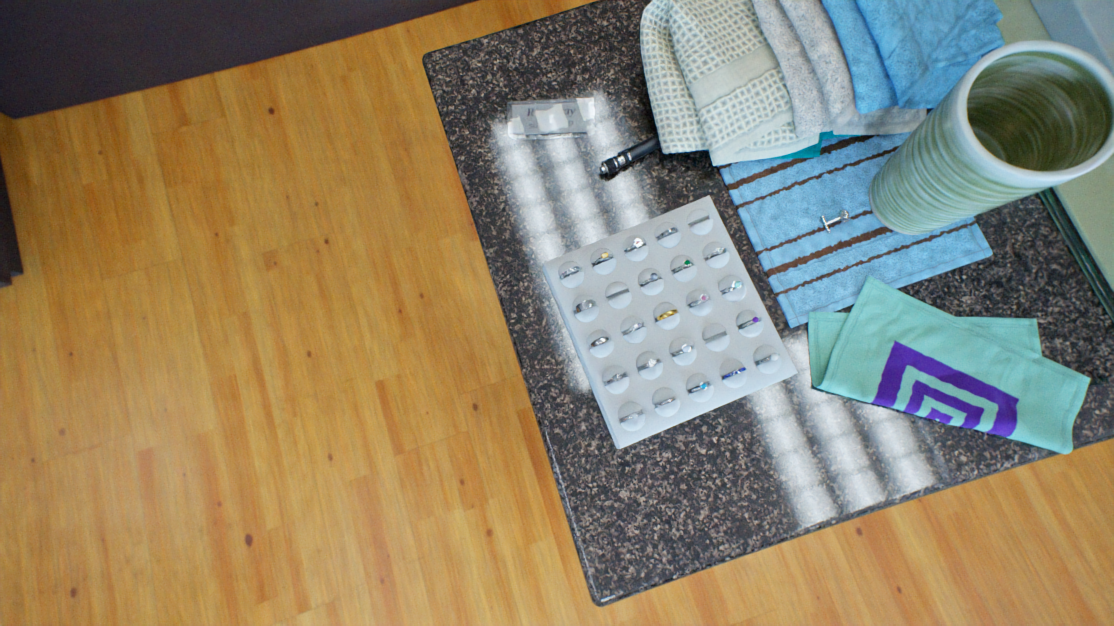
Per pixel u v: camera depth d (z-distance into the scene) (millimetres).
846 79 555
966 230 603
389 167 1623
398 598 1397
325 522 1434
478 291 1548
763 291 596
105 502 1452
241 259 1573
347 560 1416
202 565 1419
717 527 550
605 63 651
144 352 1524
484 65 652
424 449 1465
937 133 481
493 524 1427
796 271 596
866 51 546
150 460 1470
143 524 1440
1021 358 577
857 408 571
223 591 1407
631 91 644
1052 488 1435
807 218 607
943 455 562
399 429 1476
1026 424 556
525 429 1472
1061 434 558
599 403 564
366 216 1595
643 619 1382
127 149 1638
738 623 1379
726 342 554
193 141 1643
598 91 644
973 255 597
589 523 552
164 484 1458
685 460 562
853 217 607
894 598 1388
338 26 1654
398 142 1638
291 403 1493
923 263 596
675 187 620
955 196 500
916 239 601
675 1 573
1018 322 586
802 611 1383
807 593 1390
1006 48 464
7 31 1415
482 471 1453
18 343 1533
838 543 1412
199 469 1464
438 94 646
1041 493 1433
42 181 1621
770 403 573
